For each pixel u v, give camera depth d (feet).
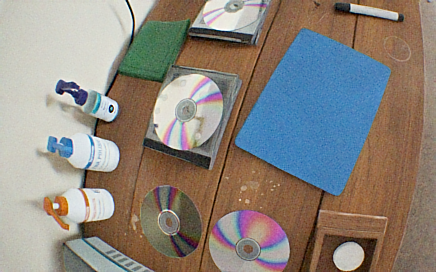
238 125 1.038
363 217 0.879
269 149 0.998
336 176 0.972
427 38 3.927
